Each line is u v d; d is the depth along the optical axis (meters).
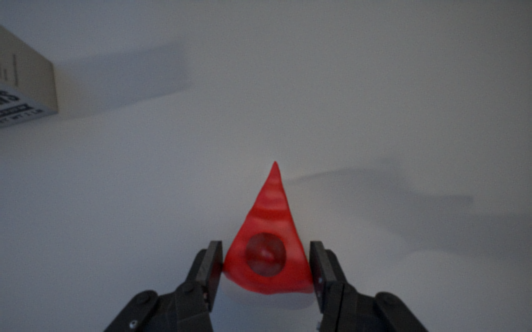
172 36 0.254
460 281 0.201
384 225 0.211
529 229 0.209
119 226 0.213
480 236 0.208
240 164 0.224
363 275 0.202
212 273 0.126
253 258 0.120
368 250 0.206
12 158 0.227
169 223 0.213
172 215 0.214
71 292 0.202
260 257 0.113
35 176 0.223
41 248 0.209
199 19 0.258
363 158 0.224
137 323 0.093
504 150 0.224
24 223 0.214
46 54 0.250
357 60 0.245
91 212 0.215
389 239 0.208
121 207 0.216
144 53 0.250
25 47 0.219
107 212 0.215
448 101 0.235
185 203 0.216
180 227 0.212
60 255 0.208
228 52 0.249
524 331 0.192
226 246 0.208
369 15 0.257
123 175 0.222
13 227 0.213
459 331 0.193
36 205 0.217
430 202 0.215
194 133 0.230
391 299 0.102
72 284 0.203
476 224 0.210
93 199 0.218
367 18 0.256
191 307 0.100
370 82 0.240
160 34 0.254
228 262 0.144
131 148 0.228
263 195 0.154
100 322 0.197
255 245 0.118
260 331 0.194
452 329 0.193
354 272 0.203
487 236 0.208
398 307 0.100
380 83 0.240
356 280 0.201
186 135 0.230
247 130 0.231
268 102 0.237
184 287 0.109
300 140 0.228
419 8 0.258
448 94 0.237
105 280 0.203
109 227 0.213
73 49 0.251
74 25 0.258
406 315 0.097
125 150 0.227
